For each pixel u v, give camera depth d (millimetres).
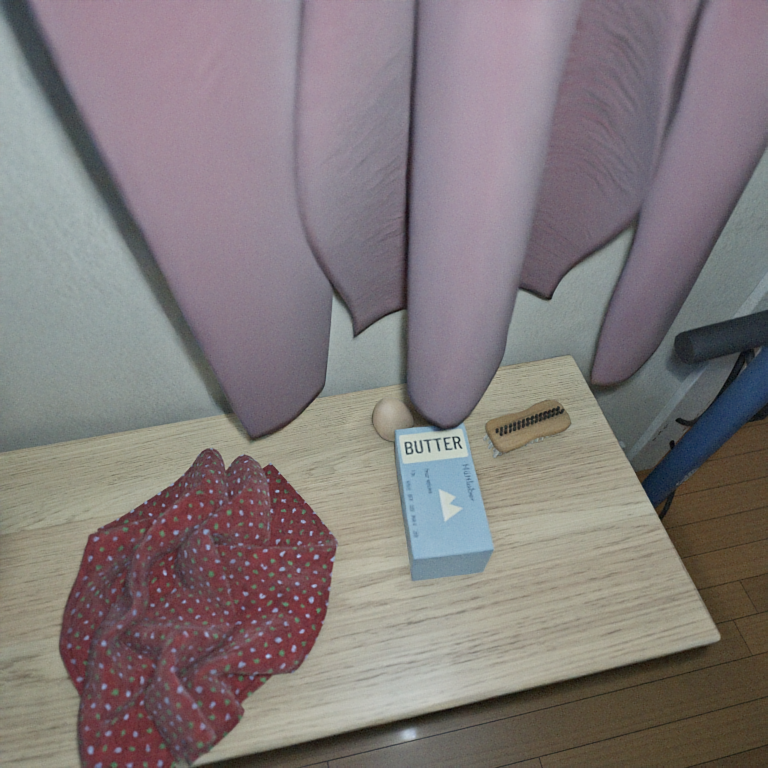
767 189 492
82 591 412
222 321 329
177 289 297
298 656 417
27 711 406
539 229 439
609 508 499
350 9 217
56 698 412
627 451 966
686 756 739
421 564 420
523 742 756
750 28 218
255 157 251
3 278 407
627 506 500
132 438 560
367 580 463
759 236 545
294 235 312
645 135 300
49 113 319
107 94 202
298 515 498
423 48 233
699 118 258
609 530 486
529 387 589
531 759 743
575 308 584
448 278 295
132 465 540
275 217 288
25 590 464
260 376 395
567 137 361
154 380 542
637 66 282
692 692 788
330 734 397
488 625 438
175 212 255
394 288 471
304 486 521
